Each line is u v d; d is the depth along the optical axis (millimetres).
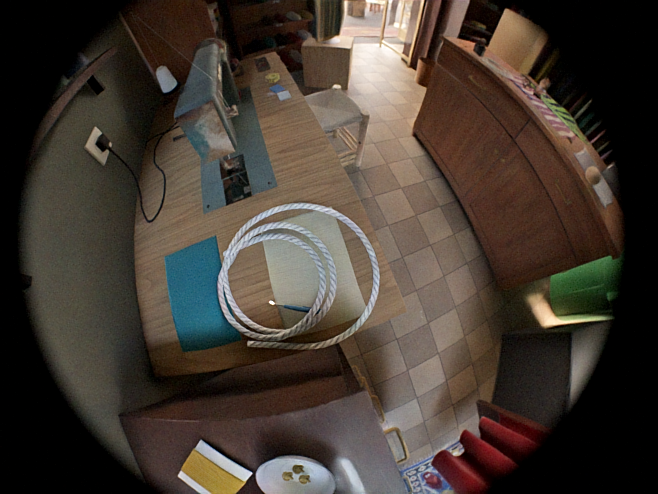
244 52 1520
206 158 375
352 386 286
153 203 474
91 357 187
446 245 1204
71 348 154
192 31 519
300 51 1907
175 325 370
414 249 1202
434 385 924
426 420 842
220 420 198
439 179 1364
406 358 997
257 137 525
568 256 496
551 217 567
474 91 738
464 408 837
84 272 242
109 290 305
